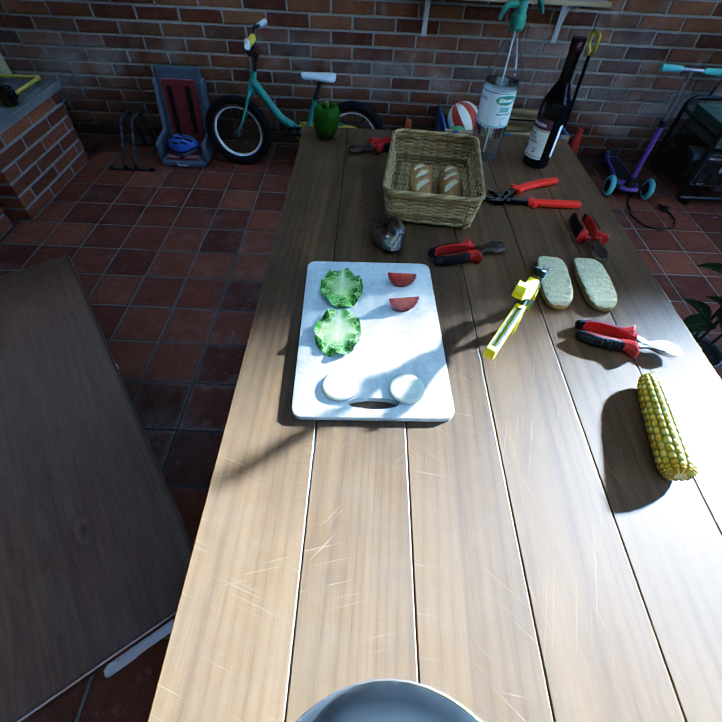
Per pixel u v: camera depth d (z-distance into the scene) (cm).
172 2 231.3
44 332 113.6
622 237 99.3
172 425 147.3
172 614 73.5
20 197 212.4
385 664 45.9
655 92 257.8
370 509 56.5
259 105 270.7
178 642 46.5
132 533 81.8
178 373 161.6
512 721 43.2
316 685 44.5
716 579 52.4
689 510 57.9
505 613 49.3
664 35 235.9
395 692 39.2
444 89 260.4
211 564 51.6
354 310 79.0
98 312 180.8
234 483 58.1
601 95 260.2
